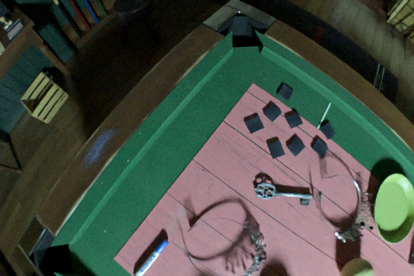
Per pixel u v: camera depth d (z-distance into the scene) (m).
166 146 0.493
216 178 0.470
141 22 1.623
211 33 0.548
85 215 0.405
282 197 0.456
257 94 0.532
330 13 1.711
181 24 1.604
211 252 0.421
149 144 0.466
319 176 0.469
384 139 0.464
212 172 0.474
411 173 0.456
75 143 1.299
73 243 0.395
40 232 0.384
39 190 1.194
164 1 1.709
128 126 0.466
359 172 0.470
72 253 0.410
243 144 0.493
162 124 0.468
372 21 1.732
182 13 1.649
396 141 0.456
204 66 0.513
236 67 0.559
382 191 0.446
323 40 1.576
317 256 0.411
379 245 0.407
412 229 0.411
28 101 1.272
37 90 1.309
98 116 1.358
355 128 0.508
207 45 0.534
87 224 0.413
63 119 1.354
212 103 0.526
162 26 1.601
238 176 0.471
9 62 0.752
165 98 0.487
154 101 0.484
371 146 0.492
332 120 0.514
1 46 0.665
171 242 0.427
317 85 0.514
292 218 0.441
